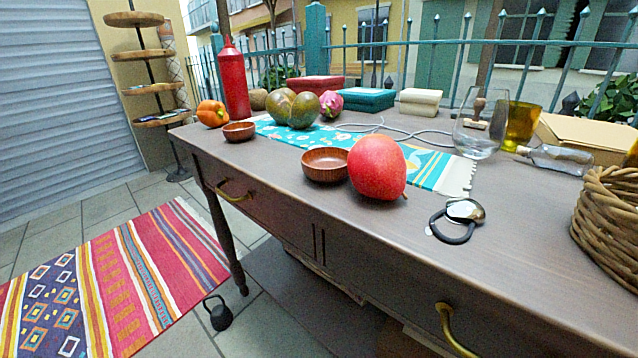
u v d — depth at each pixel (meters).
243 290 0.939
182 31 2.064
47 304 0.869
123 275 1.042
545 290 0.141
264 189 0.315
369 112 0.659
